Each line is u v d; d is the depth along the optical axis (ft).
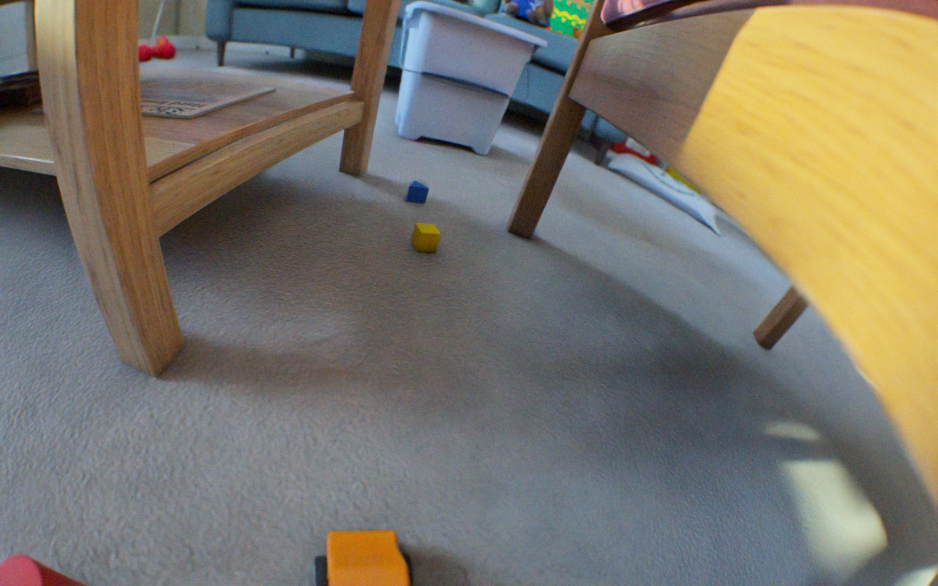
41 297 0.931
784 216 0.262
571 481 1.002
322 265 1.408
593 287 1.863
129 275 0.679
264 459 0.832
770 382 1.781
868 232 0.165
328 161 2.198
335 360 1.100
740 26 0.324
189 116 0.986
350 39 3.982
